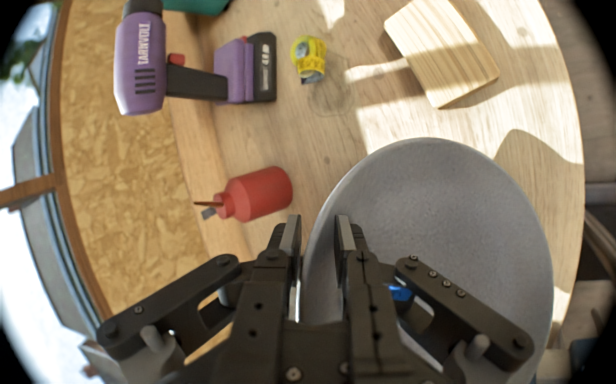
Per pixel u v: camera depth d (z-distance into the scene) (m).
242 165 0.453
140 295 0.352
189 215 0.457
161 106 0.227
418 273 0.071
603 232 0.198
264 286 0.062
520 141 0.142
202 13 0.337
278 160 0.372
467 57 0.133
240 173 0.466
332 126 0.283
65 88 0.261
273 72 0.313
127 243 0.353
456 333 0.050
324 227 0.116
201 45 0.468
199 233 0.469
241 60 0.270
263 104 0.362
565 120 0.104
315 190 0.333
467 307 0.052
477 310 0.050
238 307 0.053
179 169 0.450
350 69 0.242
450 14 0.128
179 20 0.428
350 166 0.281
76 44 0.262
